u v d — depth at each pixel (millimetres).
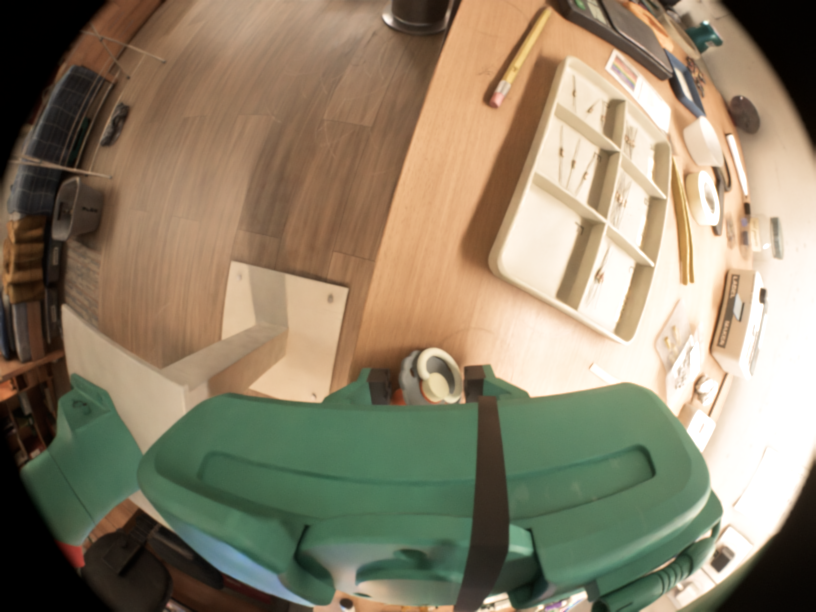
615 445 63
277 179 834
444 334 158
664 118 150
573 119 135
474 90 141
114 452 152
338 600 193
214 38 671
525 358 165
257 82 762
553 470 63
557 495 55
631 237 157
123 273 798
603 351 170
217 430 80
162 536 479
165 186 779
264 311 873
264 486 62
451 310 157
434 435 83
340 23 747
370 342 156
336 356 925
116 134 658
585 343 167
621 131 135
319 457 74
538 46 137
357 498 62
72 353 170
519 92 143
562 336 165
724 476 157
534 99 144
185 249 828
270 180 831
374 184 865
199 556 521
